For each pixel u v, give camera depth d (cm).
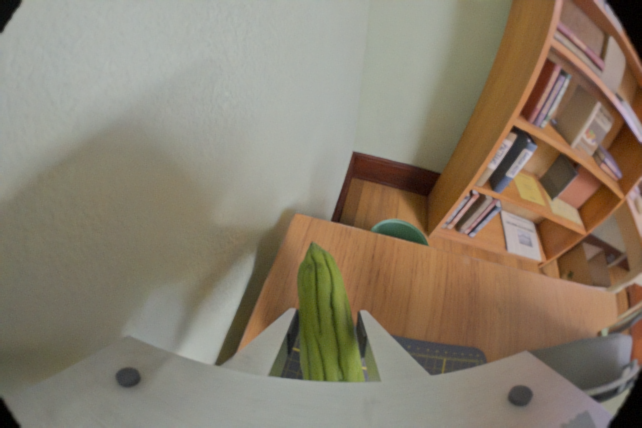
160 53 6.5
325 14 22.5
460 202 79.9
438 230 100.0
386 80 79.5
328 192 65.9
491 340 15.8
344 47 38.1
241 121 14.6
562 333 13.8
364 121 100.2
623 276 64.5
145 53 5.8
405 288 19.9
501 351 14.9
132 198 7.7
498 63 48.8
